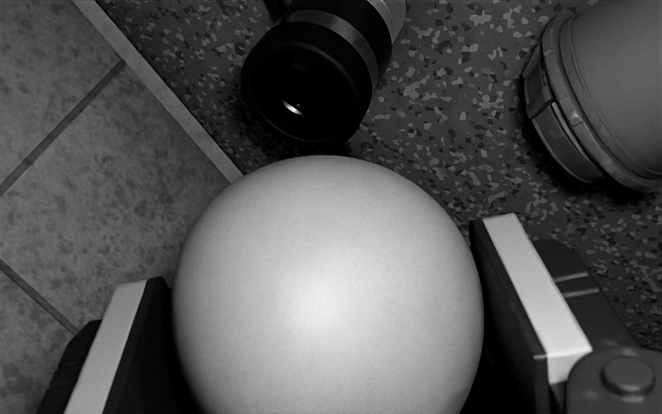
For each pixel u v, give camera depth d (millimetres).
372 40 213
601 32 186
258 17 265
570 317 90
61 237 254
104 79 283
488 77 249
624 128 185
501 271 101
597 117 186
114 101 284
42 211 251
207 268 102
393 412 99
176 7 274
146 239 280
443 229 109
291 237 99
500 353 109
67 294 250
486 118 260
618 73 182
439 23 242
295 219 101
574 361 85
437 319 101
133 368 99
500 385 360
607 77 183
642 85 179
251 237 101
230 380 98
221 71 287
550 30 197
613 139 187
